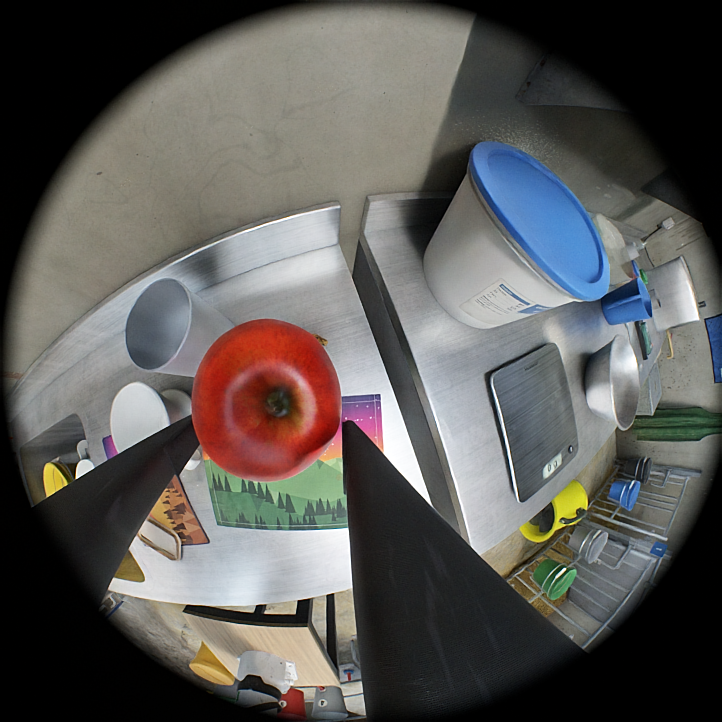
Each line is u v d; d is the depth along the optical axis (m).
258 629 0.288
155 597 0.190
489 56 0.067
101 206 0.092
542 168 0.179
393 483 0.058
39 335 0.123
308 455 0.072
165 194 0.135
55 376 0.207
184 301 0.234
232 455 0.060
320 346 0.086
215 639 0.249
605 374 0.300
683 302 0.349
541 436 0.316
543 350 0.337
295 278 0.329
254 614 0.331
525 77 0.081
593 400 0.340
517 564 1.175
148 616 0.612
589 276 0.163
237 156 0.142
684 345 0.683
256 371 0.065
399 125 0.160
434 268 0.298
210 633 0.253
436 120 0.156
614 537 0.771
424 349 0.322
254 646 0.269
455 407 0.317
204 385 0.061
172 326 0.248
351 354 0.326
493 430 0.322
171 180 0.125
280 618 0.333
